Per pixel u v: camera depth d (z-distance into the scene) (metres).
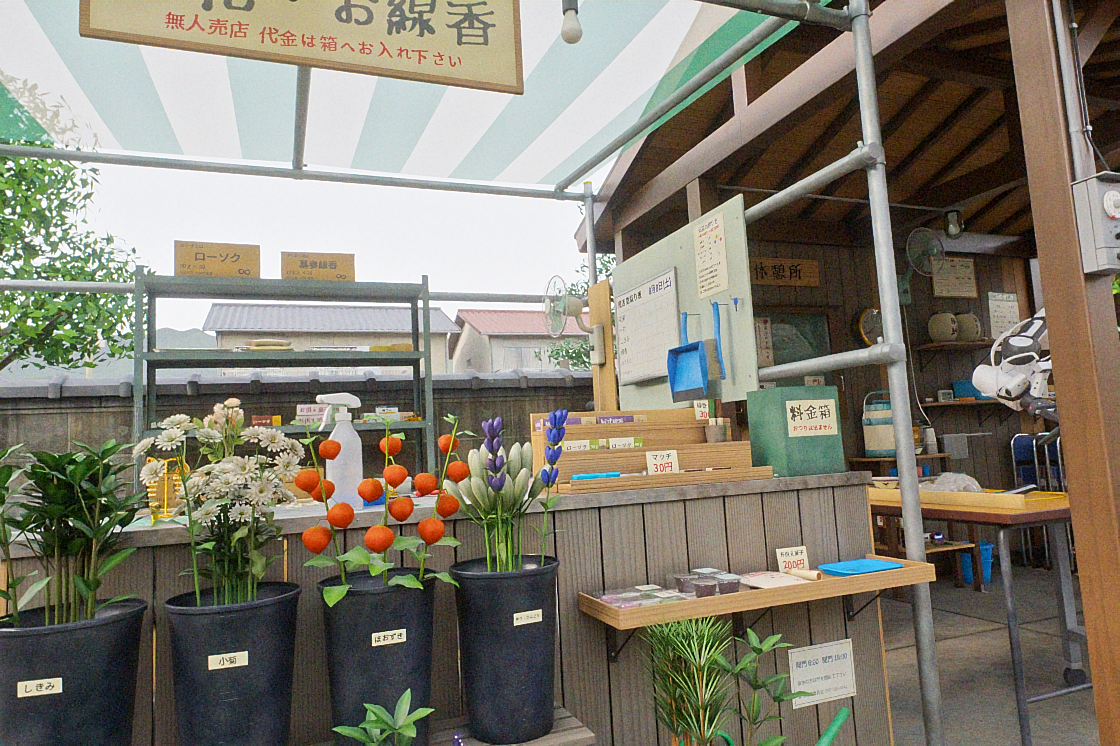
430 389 3.321
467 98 2.804
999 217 5.073
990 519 2.011
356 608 1.312
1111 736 1.676
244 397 3.402
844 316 4.614
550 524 1.703
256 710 1.239
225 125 3.072
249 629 1.238
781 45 3.140
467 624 1.432
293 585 1.411
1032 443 4.733
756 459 2.119
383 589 1.311
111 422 3.213
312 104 2.919
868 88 2.124
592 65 2.564
